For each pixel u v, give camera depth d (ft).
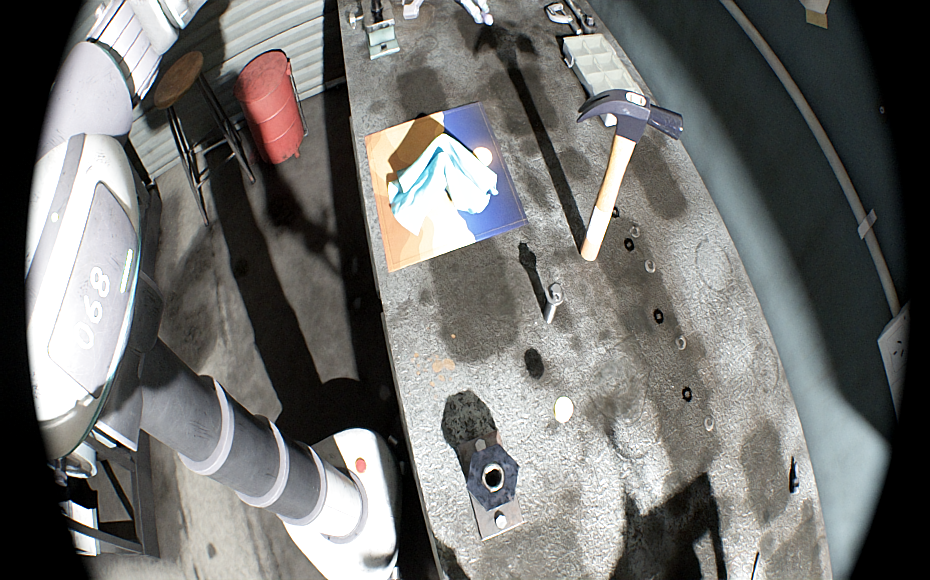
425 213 2.164
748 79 1.839
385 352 5.173
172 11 0.838
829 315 1.537
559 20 3.084
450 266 2.205
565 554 1.645
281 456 2.102
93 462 3.241
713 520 1.648
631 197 2.399
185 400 1.282
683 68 2.408
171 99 4.357
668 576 1.563
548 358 2.010
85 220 0.575
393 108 2.674
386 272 2.191
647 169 2.493
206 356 5.077
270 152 6.001
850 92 1.104
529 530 1.694
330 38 6.428
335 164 6.373
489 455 1.634
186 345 5.128
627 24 2.885
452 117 2.621
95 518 3.487
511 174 2.447
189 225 5.980
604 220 1.953
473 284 2.165
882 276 1.061
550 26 3.082
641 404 1.909
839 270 1.424
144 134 5.736
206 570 3.898
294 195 6.148
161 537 3.961
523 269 2.200
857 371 1.324
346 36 3.043
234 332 5.236
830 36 1.126
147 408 1.068
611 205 1.877
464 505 1.742
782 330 1.963
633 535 1.660
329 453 3.833
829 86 1.240
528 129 2.596
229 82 6.087
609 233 2.294
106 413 0.841
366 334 5.264
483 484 1.588
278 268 5.637
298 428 4.759
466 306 2.117
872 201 1.109
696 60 2.252
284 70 5.370
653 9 2.513
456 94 2.722
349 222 5.931
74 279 0.533
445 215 2.320
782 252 1.878
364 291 5.500
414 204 2.194
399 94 2.729
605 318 2.091
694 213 2.367
